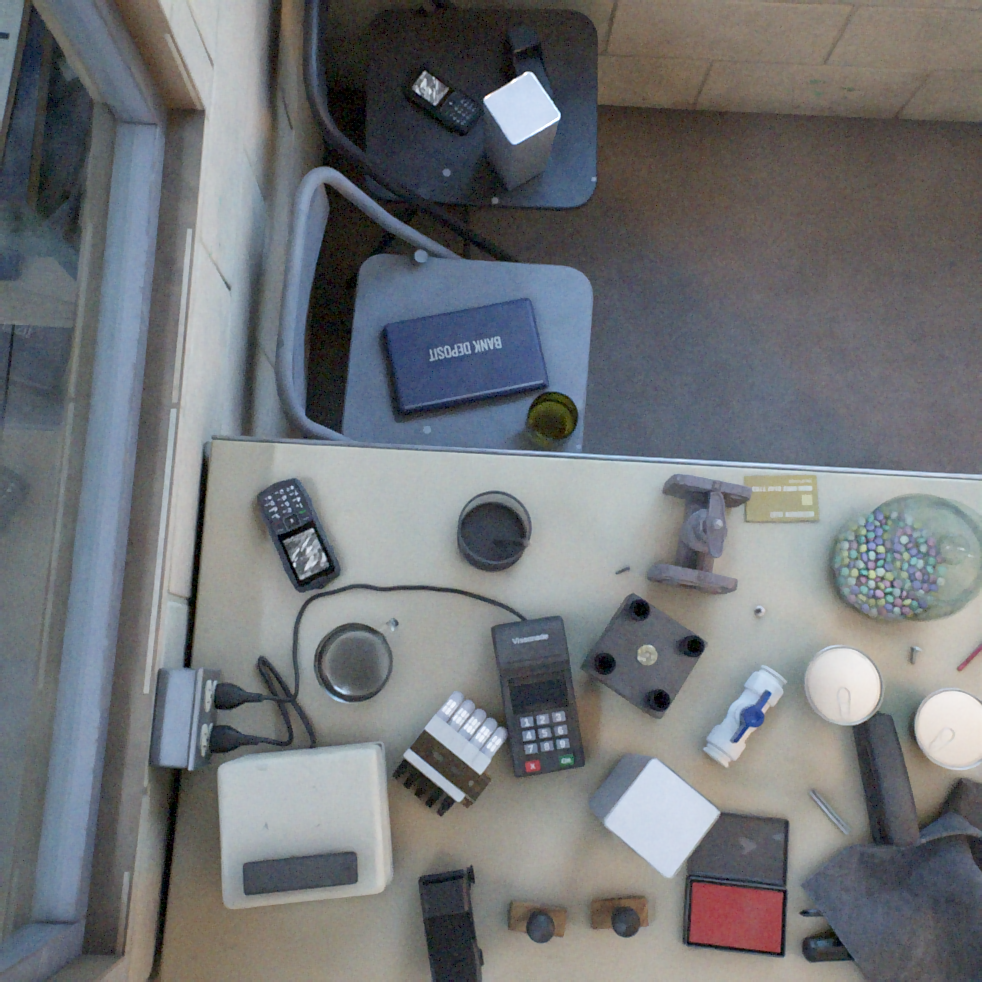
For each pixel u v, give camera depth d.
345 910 1.401
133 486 1.342
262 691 1.438
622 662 1.382
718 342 2.474
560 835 1.419
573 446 1.968
